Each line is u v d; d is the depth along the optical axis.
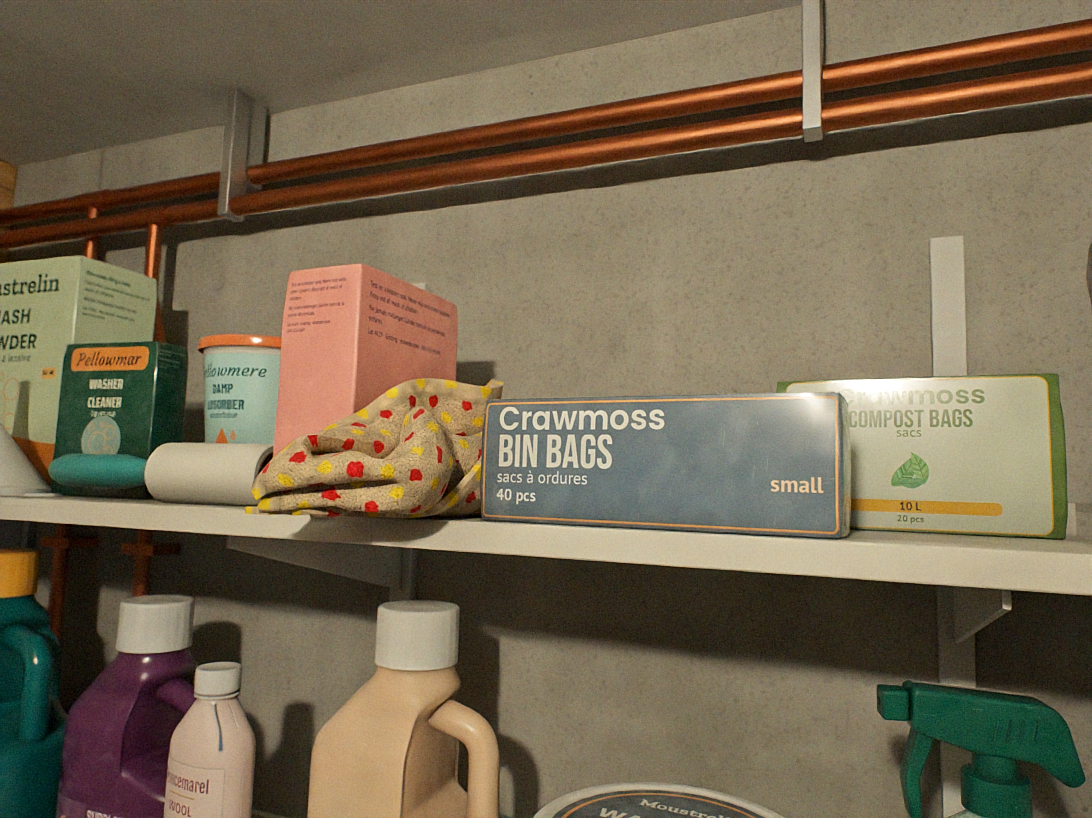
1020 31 0.573
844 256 0.639
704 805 0.539
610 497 0.424
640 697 0.665
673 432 0.413
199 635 0.865
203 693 0.583
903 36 0.641
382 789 0.531
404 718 0.545
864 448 0.494
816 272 0.647
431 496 0.421
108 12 0.721
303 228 0.872
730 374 0.665
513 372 0.748
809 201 0.656
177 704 0.667
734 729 0.632
